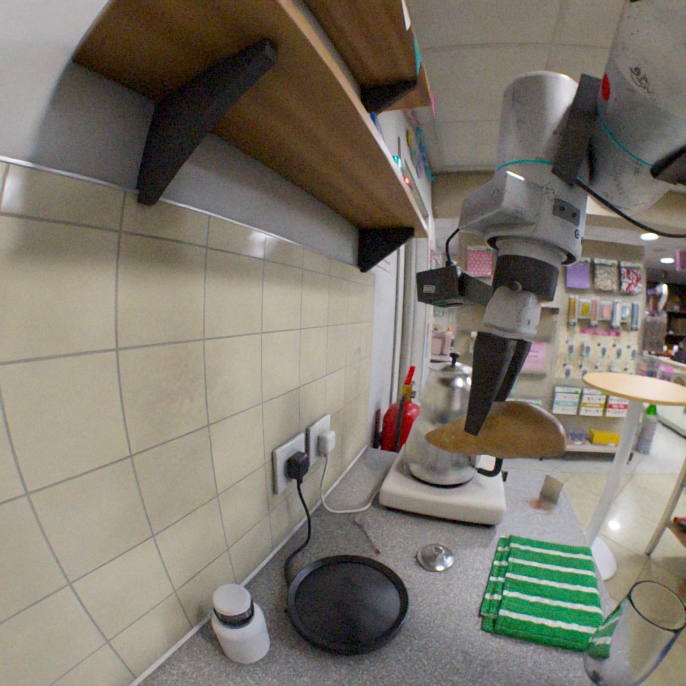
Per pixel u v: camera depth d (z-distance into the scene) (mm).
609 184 180
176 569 233
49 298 141
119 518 184
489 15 600
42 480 128
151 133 191
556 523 442
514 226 209
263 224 375
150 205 209
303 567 390
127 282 202
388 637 243
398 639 252
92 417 175
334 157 337
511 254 228
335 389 621
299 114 242
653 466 1639
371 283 797
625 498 1371
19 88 85
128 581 175
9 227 106
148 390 227
